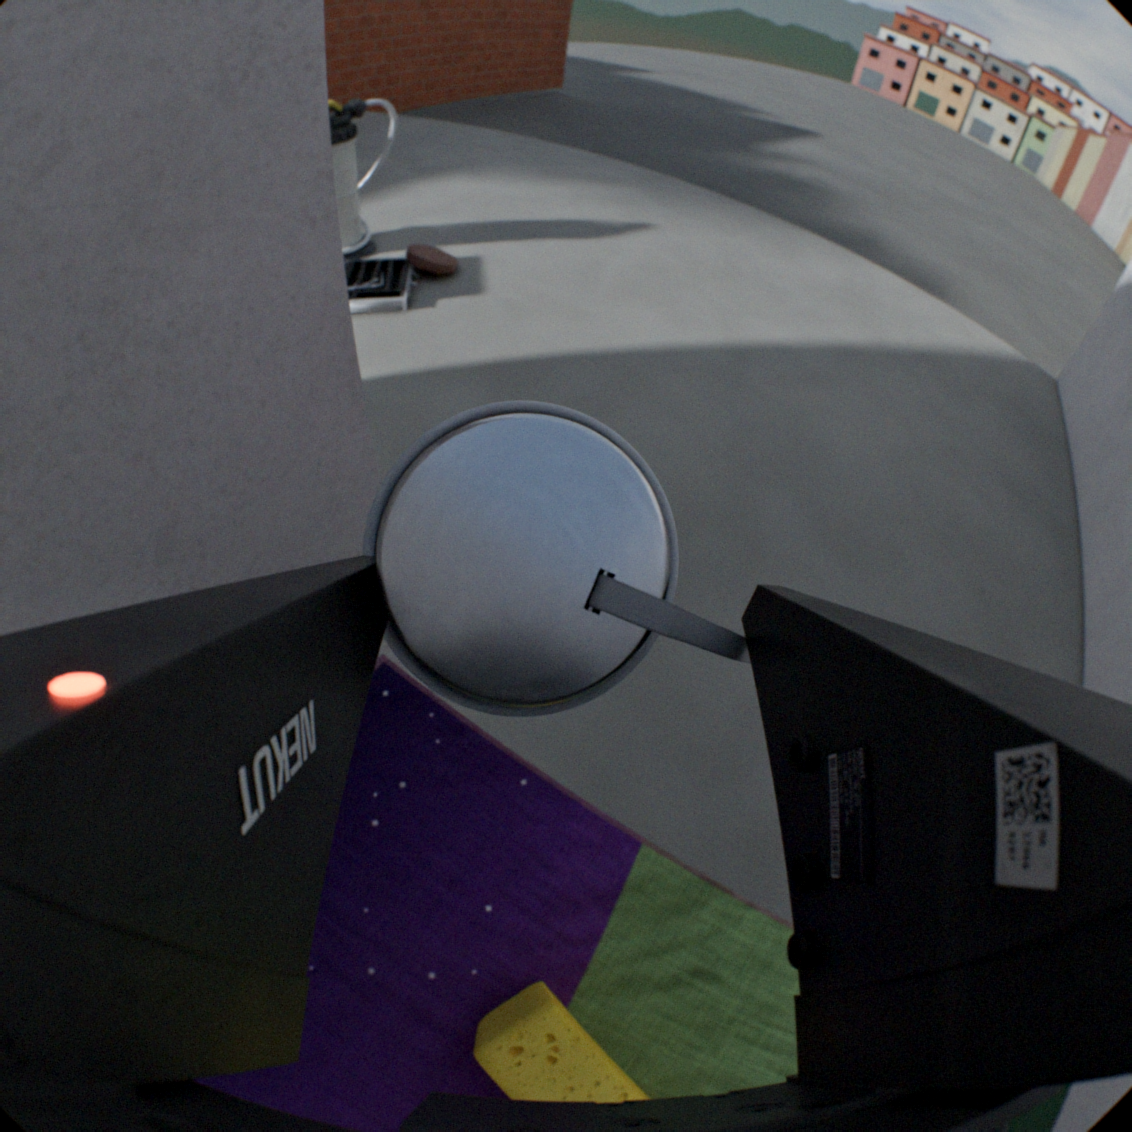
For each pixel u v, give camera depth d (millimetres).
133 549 178
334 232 180
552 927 249
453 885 257
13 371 105
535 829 279
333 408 237
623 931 250
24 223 85
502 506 83
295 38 113
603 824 283
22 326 101
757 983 234
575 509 84
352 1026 206
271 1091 175
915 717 53
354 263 2124
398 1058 199
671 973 237
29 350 107
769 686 97
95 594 169
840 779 67
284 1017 53
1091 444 1890
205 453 188
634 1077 203
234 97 114
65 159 84
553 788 293
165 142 106
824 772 72
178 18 81
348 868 255
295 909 61
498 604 83
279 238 162
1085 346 2251
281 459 226
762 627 103
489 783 291
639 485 85
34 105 66
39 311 104
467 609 83
